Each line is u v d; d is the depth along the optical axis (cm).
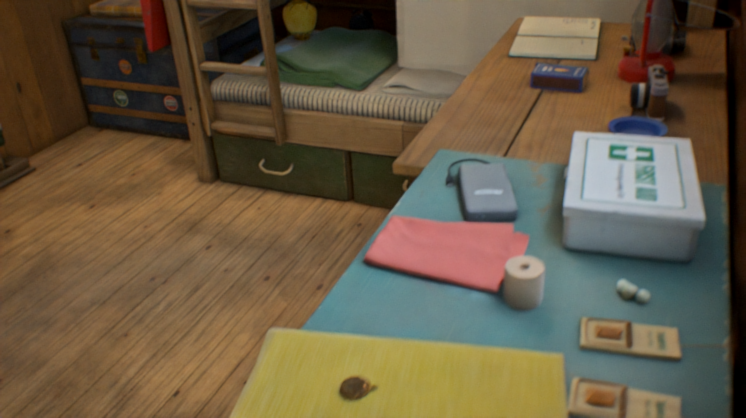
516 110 154.0
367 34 324.9
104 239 282.3
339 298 83.8
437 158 115.0
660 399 66.5
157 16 282.3
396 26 360.3
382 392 69.7
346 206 295.3
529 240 92.5
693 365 71.0
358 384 70.0
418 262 86.9
